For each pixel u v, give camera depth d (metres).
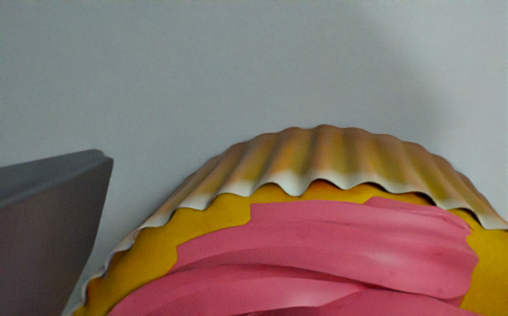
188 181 0.107
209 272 0.078
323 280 0.076
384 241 0.075
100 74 0.105
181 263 0.081
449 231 0.079
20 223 0.065
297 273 0.076
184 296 0.079
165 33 0.102
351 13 0.099
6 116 0.109
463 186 0.095
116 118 0.108
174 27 0.101
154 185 0.112
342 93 0.104
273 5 0.099
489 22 0.099
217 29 0.101
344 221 0.077
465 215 0.081
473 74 0.102
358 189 0.081
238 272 0.077
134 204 0.114
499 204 0.111
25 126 0.109
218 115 0.107
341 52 0.102
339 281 0.076
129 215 0.115
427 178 0.091
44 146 0.111
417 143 0.106
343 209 0.078
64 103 0.107
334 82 0.104
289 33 0.101
